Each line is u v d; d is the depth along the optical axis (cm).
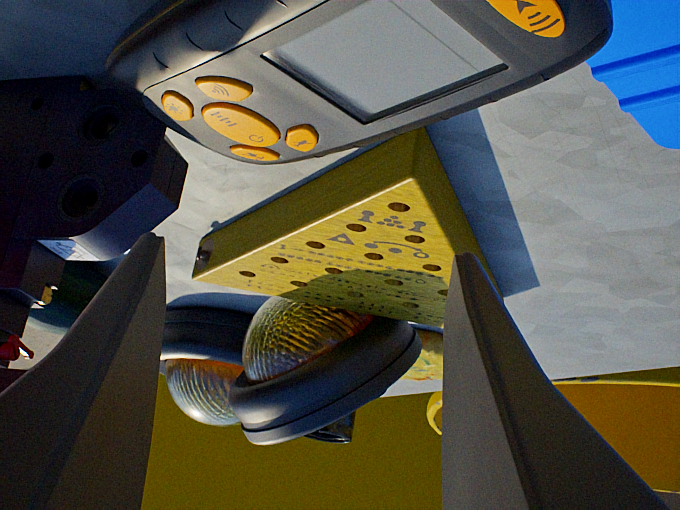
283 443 196.2
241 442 197.4
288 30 19.6
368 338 38.4
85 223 25.7
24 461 8.5
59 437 8.8
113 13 25.0
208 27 20.5
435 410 72.1
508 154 28.8
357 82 21.5
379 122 22.6
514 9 18.2
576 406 91.6
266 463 195.1
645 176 28.8
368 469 191.9
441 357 47.2
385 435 194.0
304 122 23.1
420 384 57.2
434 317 38.7
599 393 92.4
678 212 30.7
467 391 11.1
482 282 11.8
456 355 11.8
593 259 35.3
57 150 27.2
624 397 92.3
